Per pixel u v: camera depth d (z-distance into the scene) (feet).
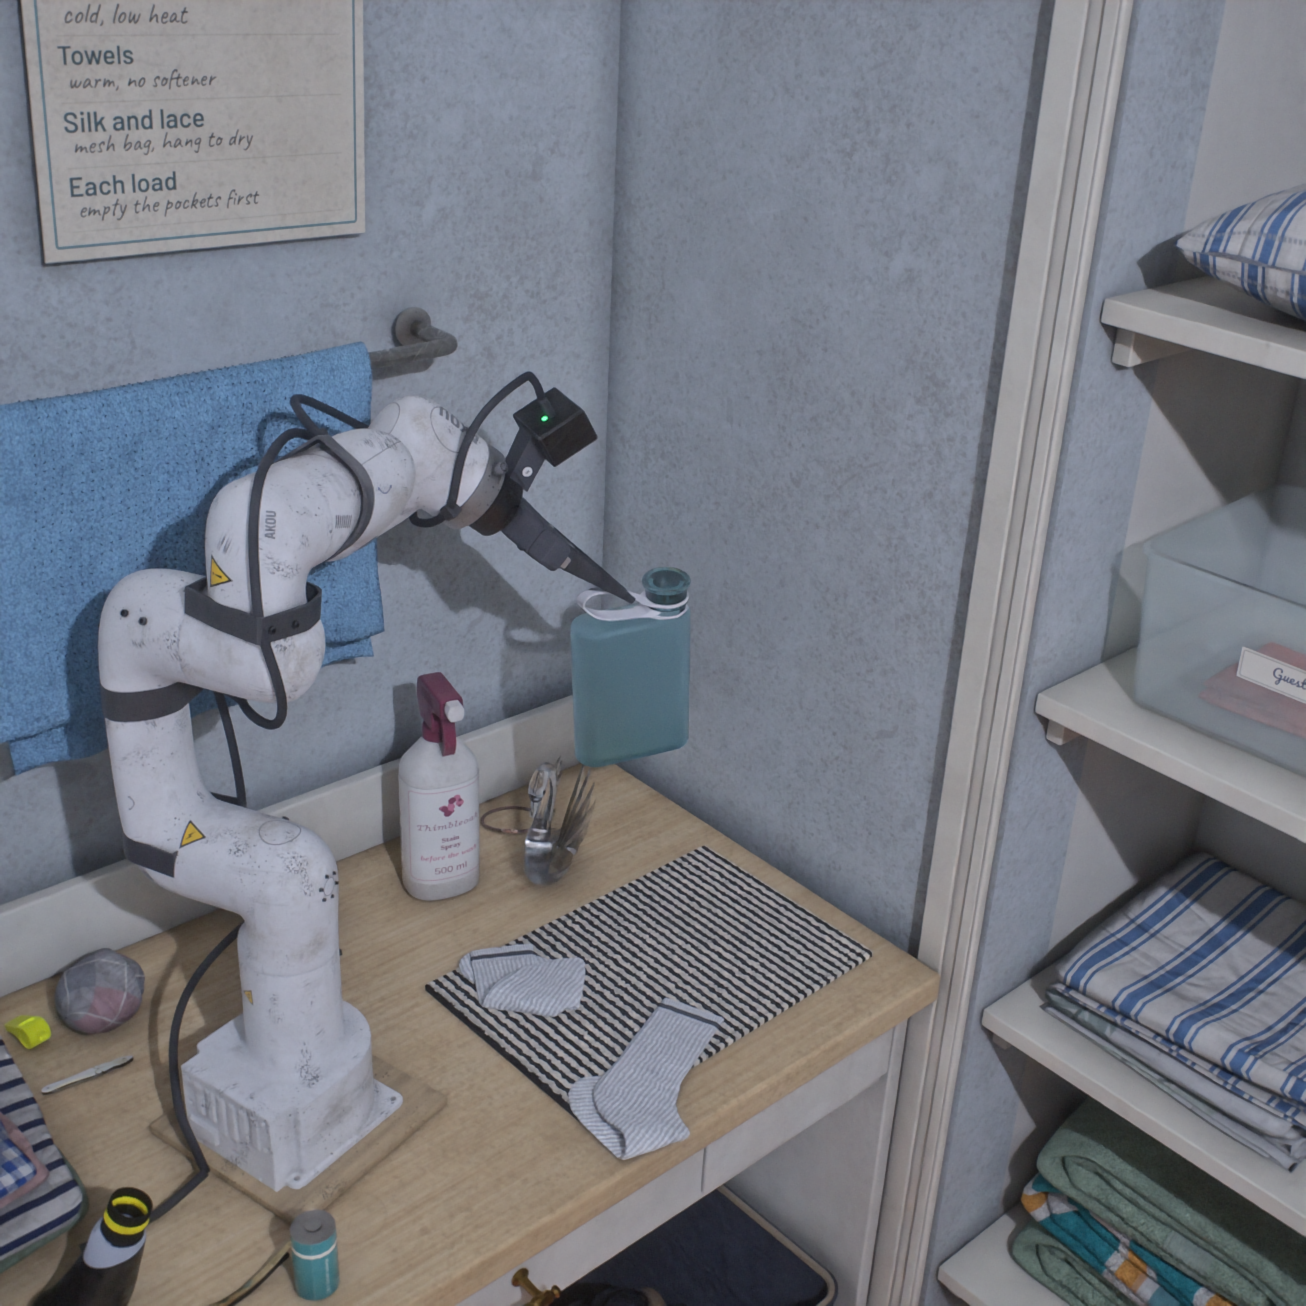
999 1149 5.731
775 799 5.660
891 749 5.150
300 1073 4.168
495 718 5.978
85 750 4.510
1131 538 4.752
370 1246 4.023
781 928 5.299
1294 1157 4.644
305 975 4.056
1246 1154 4.660
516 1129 4.421
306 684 3.727
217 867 3.959
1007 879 5.002
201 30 4.201
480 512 4.302
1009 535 4.505
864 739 5.233
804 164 4.772
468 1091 4.546
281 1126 4.063
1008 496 4.449
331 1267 3.843
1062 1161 5.519
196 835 3.996
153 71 4.153
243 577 3.544
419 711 5.704
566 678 6.163
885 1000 5.011
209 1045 4.258
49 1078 4.498
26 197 4.118
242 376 4.349
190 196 4.347
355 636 4.900
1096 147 3.967
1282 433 5.198
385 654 5.501
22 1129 4.120
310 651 3.694
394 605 5.451
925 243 4.508
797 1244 5.946
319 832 5.423
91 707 4.365
